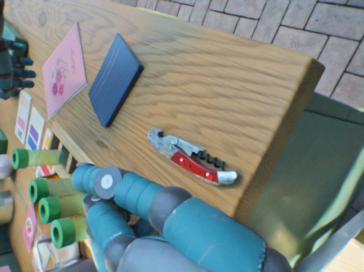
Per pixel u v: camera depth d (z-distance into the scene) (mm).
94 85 381
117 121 350
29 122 579
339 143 373
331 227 790
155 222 116
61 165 351
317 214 529
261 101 213
